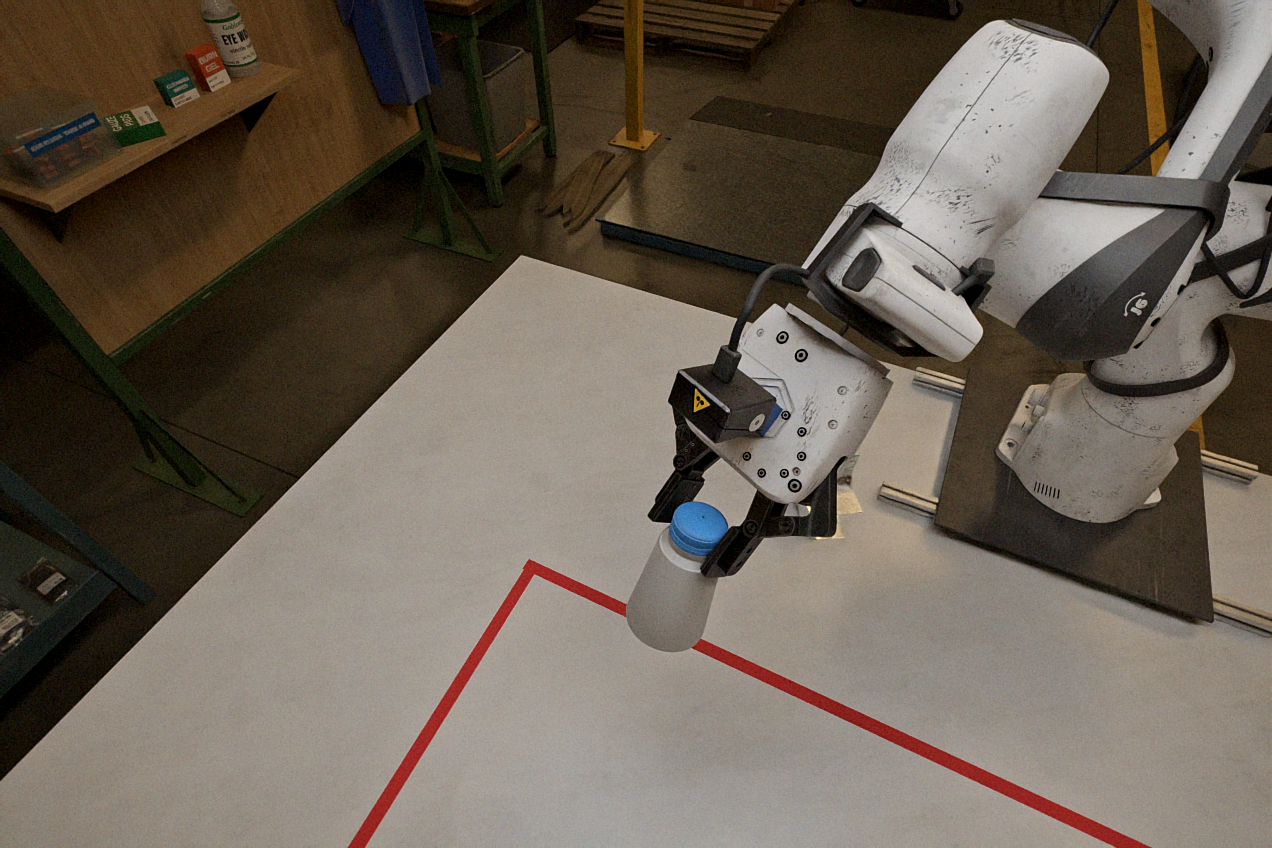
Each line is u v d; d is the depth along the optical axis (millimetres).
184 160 1518
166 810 637
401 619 760
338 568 803
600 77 3498
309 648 739
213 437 1927
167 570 1652
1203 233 391
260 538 830
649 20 3688
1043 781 649
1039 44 344
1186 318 608
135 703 702
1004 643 739
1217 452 1873
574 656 732
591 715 691
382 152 2058
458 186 2807
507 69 2524
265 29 1597
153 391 2047
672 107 3270
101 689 711
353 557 812
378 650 737
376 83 1898
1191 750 667
